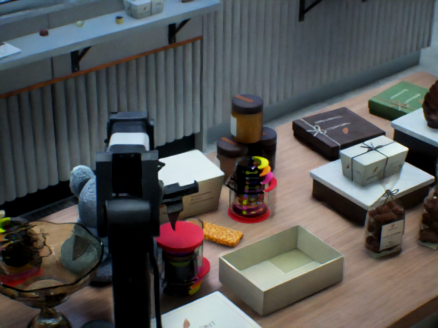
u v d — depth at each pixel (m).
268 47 3.973
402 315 1.735
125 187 1.324
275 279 1.821
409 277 1.838
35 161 3.426
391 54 4.548
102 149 3.597
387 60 4.549
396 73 4.696
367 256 1.898
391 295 1.787
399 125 2.140
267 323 1.711
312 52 4.167
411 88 2.507
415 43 4.638
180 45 3.650
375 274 1.845
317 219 2.016
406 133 2.131
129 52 3.501
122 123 1.486
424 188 2.062
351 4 4.217
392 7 4.423
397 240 1.898
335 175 2.059
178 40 3.634
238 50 3.869
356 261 1.883
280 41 4.016
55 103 3.381
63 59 3.321
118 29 3.239
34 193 3.523
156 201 1.301
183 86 3.757
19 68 3.218
